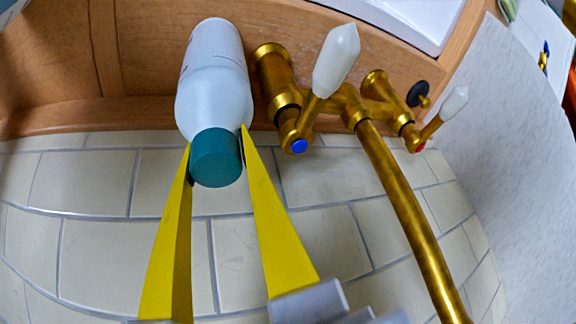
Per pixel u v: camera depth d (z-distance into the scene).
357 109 0.215
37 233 0.090
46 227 0.101
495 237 0.242
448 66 0.327
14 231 0.061
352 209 0.221
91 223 0.129
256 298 0.143
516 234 0.194
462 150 0.329
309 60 0.259
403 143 0.343
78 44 0.145
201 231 0.162
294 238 0.071
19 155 0.107
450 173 0.342
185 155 0.122
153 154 0.191
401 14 0.406
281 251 0.069
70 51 0.143
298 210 0.202
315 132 0.284
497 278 0.207
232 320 0.128
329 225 0.201
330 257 0.180
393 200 0.170
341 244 0.191
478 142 0.293
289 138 0.166
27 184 0.103
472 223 0.272
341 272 0.173
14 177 0.089
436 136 0.389
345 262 0.181
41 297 0.058
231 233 0.170
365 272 0.178
